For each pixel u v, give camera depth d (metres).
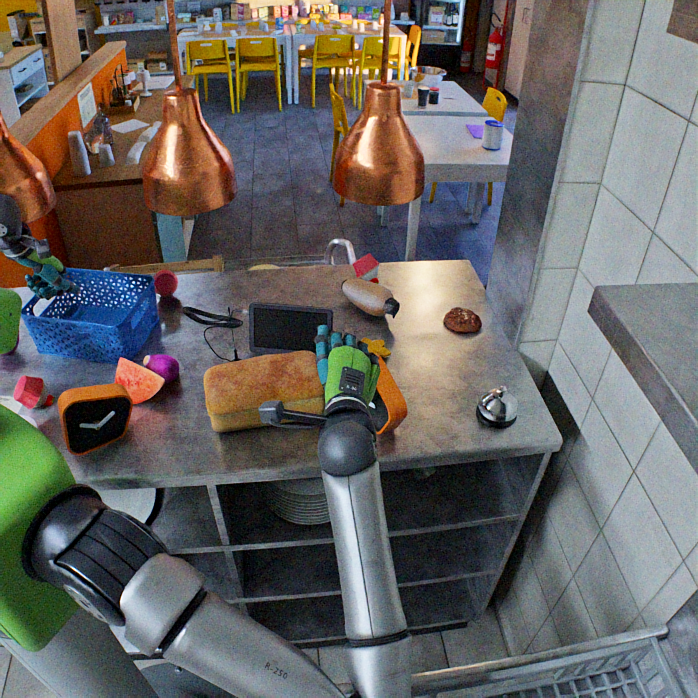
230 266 1.894
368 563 0.636
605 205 1.080
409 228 3.042
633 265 1.005
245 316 1.396
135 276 1.324
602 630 1.154
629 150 0.977
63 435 1.020
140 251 2.465
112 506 1.280
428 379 1.246
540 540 1.482
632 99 0.946
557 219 1.130
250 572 1.454
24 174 0.941
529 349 1.349
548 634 1.432
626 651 0.774
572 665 0.767
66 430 0.991
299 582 1.439
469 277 1.565
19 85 5.139
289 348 1.281
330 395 0.781
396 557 1.507
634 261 1.001
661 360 0.510
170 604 0.558
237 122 5.509
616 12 0.874
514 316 1.309
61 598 0.655
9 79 4.379
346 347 0.827
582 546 1.249
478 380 1.248
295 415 0.722
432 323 1.399
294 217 3.915
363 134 1.000
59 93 2.423
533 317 1.287
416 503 1.337
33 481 0.583
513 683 0.829
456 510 1.323
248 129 5.341
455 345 1.338
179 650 0.556
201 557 1.479
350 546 0.645
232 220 3.866
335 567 1.478
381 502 0.676
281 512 1.242
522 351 1.350
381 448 1.093
